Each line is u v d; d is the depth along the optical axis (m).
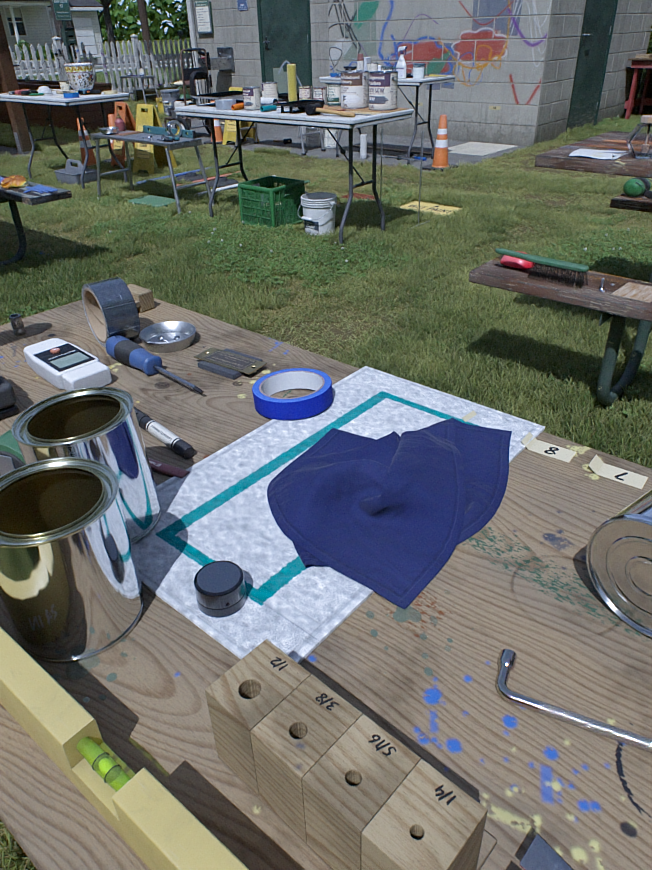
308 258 3.684
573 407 2.211
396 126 8.054
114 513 0.463
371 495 0.609
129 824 0.345
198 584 0.509
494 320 2.898
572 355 2.559
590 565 0.514
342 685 0.462
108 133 5.017
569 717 0.428
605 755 0.413
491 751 0.417
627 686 0.455
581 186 5.197
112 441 0.537
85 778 0.380
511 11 6.661
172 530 0.605
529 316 2.848
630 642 0.487
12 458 0.615
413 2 7.275
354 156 6.825
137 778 0.355
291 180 4.496
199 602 0.513
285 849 0.370
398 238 4.048
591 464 0.673
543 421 2.160
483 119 7.313
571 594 0.530
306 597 0.529
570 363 2.542
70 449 0.520
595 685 0.457
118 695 0.460
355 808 0.321
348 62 8.116
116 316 0.926
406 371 2.513
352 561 0.560
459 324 2.875
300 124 3.683
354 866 0.334
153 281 3.442
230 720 0.372
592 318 2.898
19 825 0.386
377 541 0.581
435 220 4.328
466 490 0.643
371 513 0.601
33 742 0.431
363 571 0.549
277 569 0.557
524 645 0.488
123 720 0.443
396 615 0.515
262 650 0.404
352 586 0.538
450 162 6.383
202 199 5.094
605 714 0.437
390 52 7.700
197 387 0.829
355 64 8.064
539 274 2.099
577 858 0.363
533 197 5.049
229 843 0.374
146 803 0.343
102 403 0.609
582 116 7.851
